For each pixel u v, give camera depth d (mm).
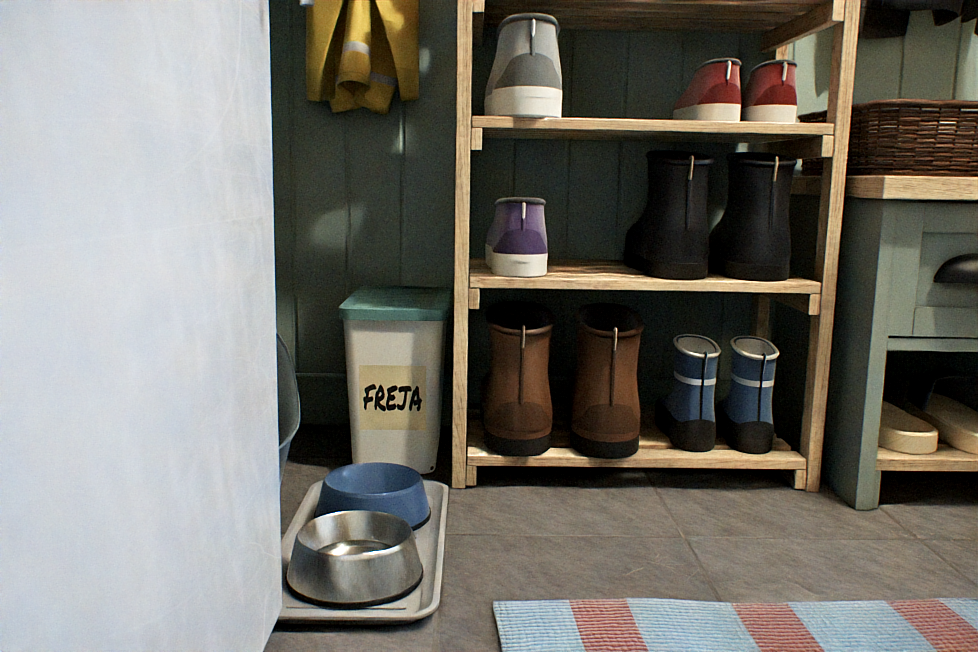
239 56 651
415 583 948
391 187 1521
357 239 1535
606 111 1507
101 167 413
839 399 1278
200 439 571
